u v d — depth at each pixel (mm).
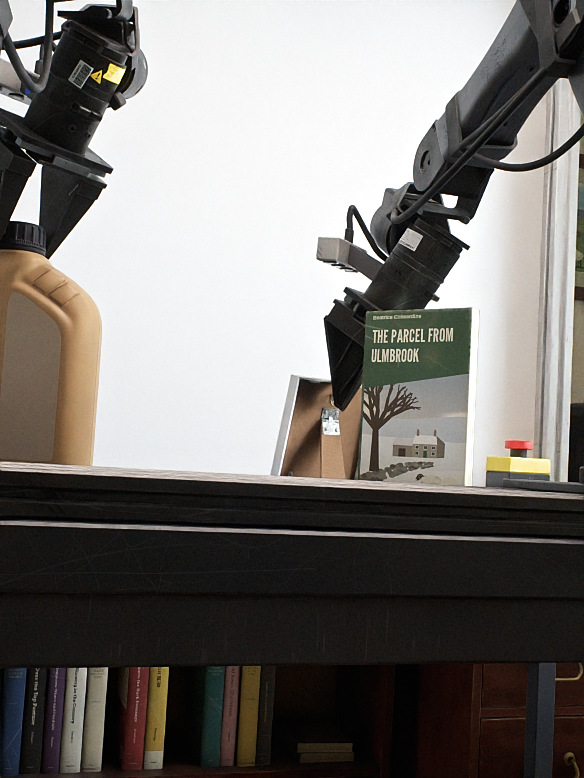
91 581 388
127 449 1342
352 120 1475
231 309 1399
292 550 415
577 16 711
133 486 407
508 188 1553
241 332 1402
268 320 1416
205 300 1388
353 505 441
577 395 2361
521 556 449
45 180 943
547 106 1579
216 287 1394
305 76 1455
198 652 410
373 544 426
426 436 891
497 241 1541
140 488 408
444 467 878
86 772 1723
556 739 1747
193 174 1393
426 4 1525
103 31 910
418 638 441
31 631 390
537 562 451
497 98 861
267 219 1424
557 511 471
